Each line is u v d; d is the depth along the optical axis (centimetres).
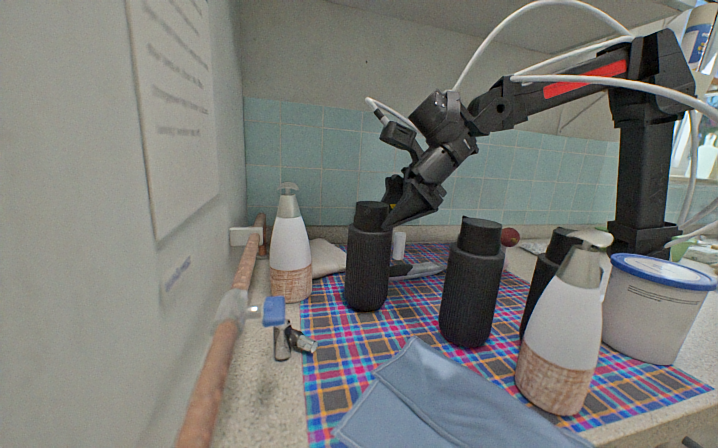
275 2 61.2
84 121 13.1
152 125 19.3
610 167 103.1
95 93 13.9
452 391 31.9
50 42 11.2
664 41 39.3
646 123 43.4
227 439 25.4
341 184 75.3
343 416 28.3
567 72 41.7
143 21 18.1
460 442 25.5
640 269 39.3
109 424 14.9
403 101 75.1
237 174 56.6
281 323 26.0
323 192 74.5
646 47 40.9
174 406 23.7
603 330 43.8
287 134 68.2
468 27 71.0
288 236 44.9
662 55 39.7
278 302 28.4
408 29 70.7
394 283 57.6
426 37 72.5
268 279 55.2
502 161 88.5
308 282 48.5
